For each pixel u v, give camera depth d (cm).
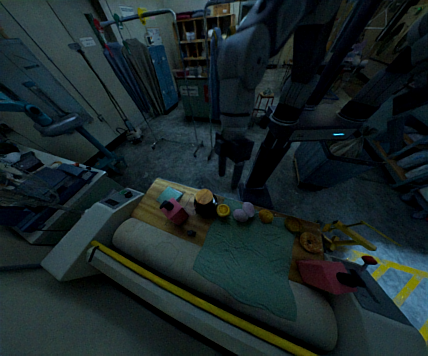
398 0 349.2
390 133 26.9
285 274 39.7
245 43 12.5
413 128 157.0
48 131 110.3
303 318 30.8
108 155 180.9
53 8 126.4
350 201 147.3
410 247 113.2
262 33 12.4
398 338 24.0
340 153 110.3
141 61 120.9
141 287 33.6
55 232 63.6
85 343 27.7
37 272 42.1
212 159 206.9
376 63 385.6
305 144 154.2
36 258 48.8
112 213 47.4
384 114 184.3
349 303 29.9
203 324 28.6
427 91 19.3
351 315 28.7
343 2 389.4
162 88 277.3
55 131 113.9
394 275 101.8
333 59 38.4
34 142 143.9
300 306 32.2
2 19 103.3
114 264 37.5
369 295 30.2
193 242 48.0
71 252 39.2
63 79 151.4
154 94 149.9
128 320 39.4
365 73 422.1
